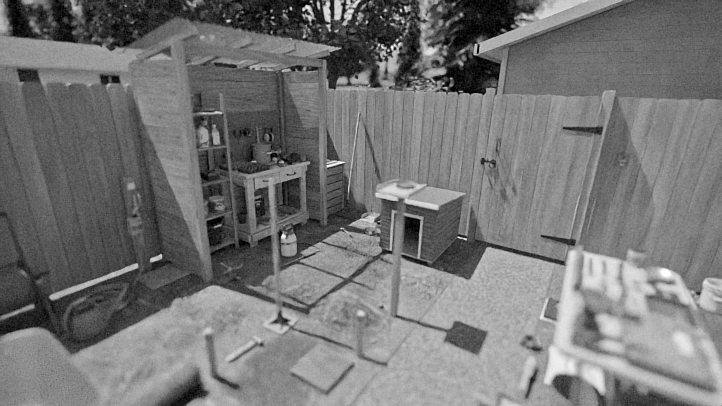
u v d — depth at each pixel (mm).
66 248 3013
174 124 2920
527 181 3799
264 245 4118
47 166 2800
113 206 3263
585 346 1502
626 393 1941
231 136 4080
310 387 2189
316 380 2201
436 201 3584
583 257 2382
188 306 2950
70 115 2861
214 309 2923
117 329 2655
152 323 2724
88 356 2388
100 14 9050
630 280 2101
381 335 2670
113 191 3236
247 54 3200
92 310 2549
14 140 2608
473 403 2108
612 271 2203
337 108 5048
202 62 3489
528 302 3146
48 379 1673
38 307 2564
